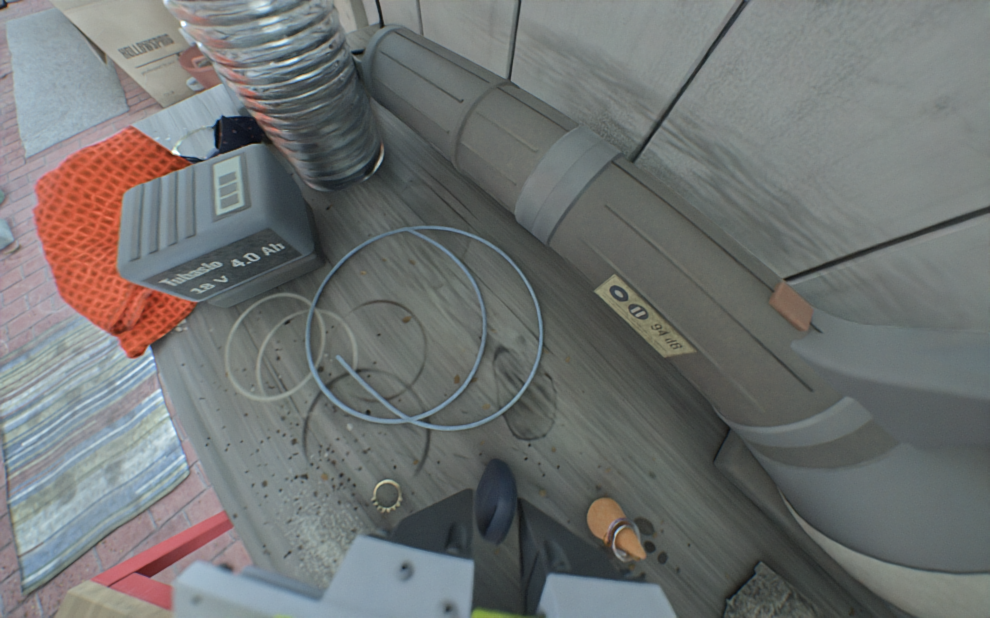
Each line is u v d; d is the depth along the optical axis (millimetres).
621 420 187
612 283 141
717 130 171
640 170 135
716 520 165
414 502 158
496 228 236
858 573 107
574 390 193
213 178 144
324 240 220
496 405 185
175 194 137
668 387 198
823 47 111
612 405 191
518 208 160
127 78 1425
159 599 205
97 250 160
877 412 90
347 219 229
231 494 148
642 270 128
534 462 173
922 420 79
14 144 1163
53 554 608
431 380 188
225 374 173
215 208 136
